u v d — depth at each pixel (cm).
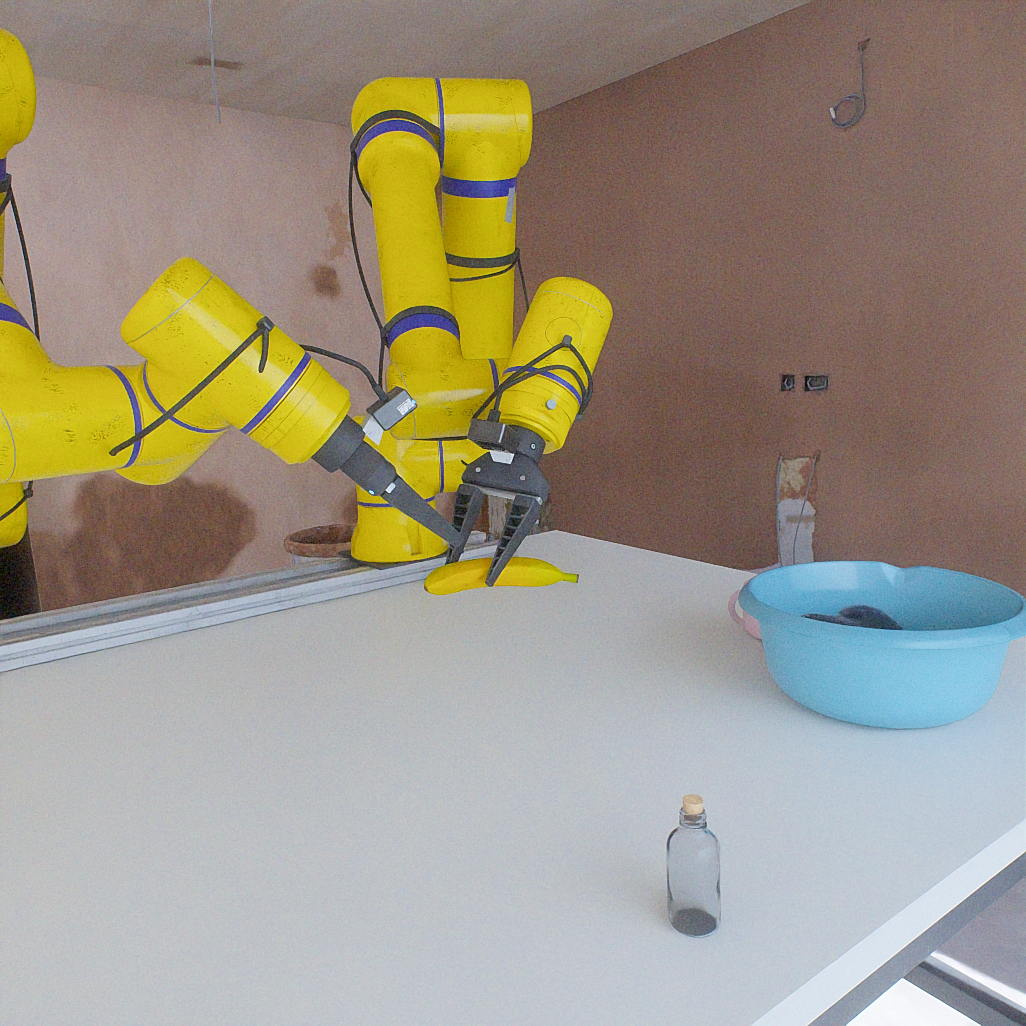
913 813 77.9
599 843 75.1
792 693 98.5
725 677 111.3
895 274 288.2
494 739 96.3
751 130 322.9
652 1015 55.8
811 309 314.2
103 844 79.1
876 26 281.8
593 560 177.0
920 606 110.4
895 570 113.3
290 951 63.4
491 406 106.8
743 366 341.2
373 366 445.2
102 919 68.4
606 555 180.9
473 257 145.7
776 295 324.7
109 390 77.4
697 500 370.3
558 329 96.5
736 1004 56.4
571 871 71.3
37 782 91.9
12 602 432.2
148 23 290.8
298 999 58.7
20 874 75.2
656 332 374.2
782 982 58.2
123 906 69.9
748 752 90.6
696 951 61.4
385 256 118.7
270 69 338.3
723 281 342.6
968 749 89.5
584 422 419.5
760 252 327.4
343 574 158.7
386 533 163.9
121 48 312.1
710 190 341.2
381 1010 57.3
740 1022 55.0
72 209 351.3
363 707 107.0
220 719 105.6
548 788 84.9
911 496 295.3
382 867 73.1
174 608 141.4
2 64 102.9
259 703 109.9
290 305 413.2
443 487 167.7
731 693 106.1
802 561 333.7
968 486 280.0
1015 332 262.5
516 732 97.8
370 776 89.1
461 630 135.4
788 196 314.8
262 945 64.2
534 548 190.6
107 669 125.6
